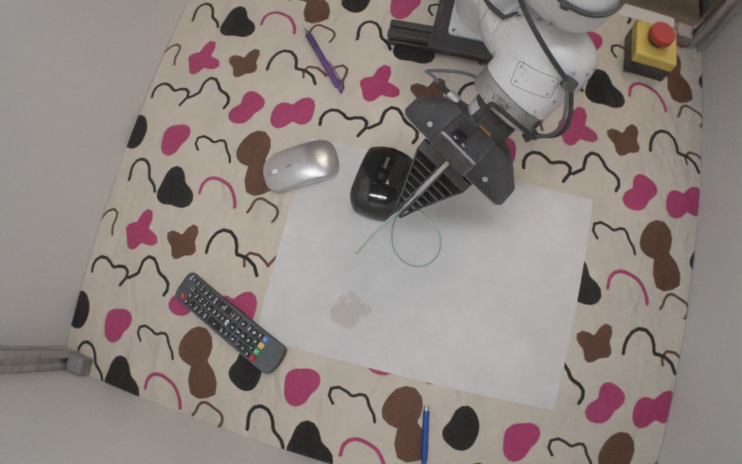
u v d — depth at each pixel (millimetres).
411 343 623
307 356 632
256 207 680
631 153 646
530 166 656
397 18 722
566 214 637
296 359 632
